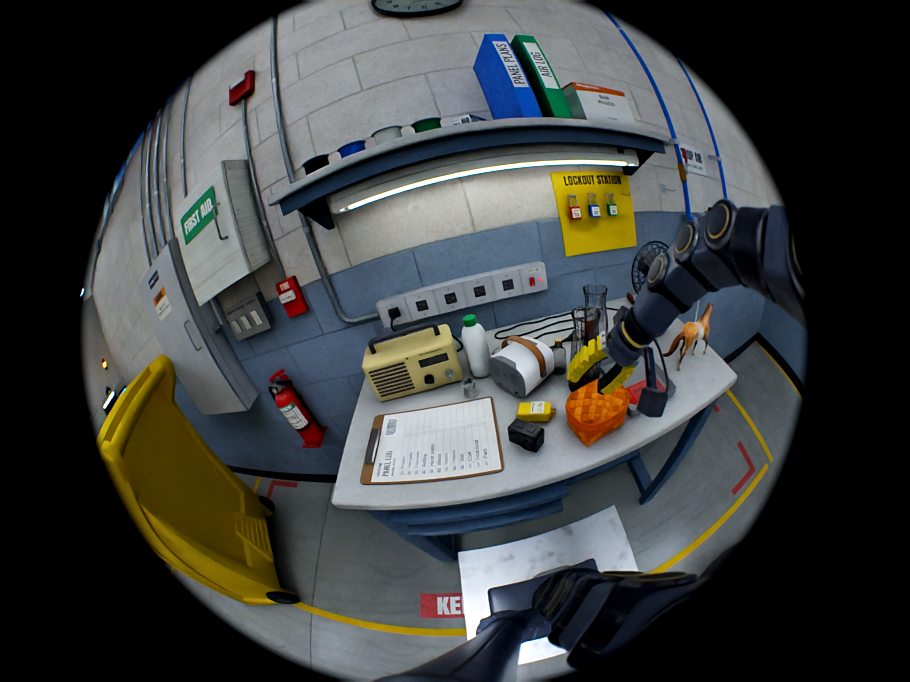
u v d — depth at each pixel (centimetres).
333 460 137.1
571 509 101.0
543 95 39.2
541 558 40.1
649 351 21.3
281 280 85.3
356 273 86.0
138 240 59.8
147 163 33.6
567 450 47.5
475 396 69.7
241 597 45.2
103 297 65.1
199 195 49.9
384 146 45.4
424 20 35.6
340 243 80.7
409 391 75.3
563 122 41.5
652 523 70.7
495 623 16.9
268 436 129.3
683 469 84.8
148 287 63.0
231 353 97.0
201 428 134.4
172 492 43.6
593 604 6.2
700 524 49.4
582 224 78.1
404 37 41.0
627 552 31.4
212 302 86.7
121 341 92.1
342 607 67.3
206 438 140.8
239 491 101.9
